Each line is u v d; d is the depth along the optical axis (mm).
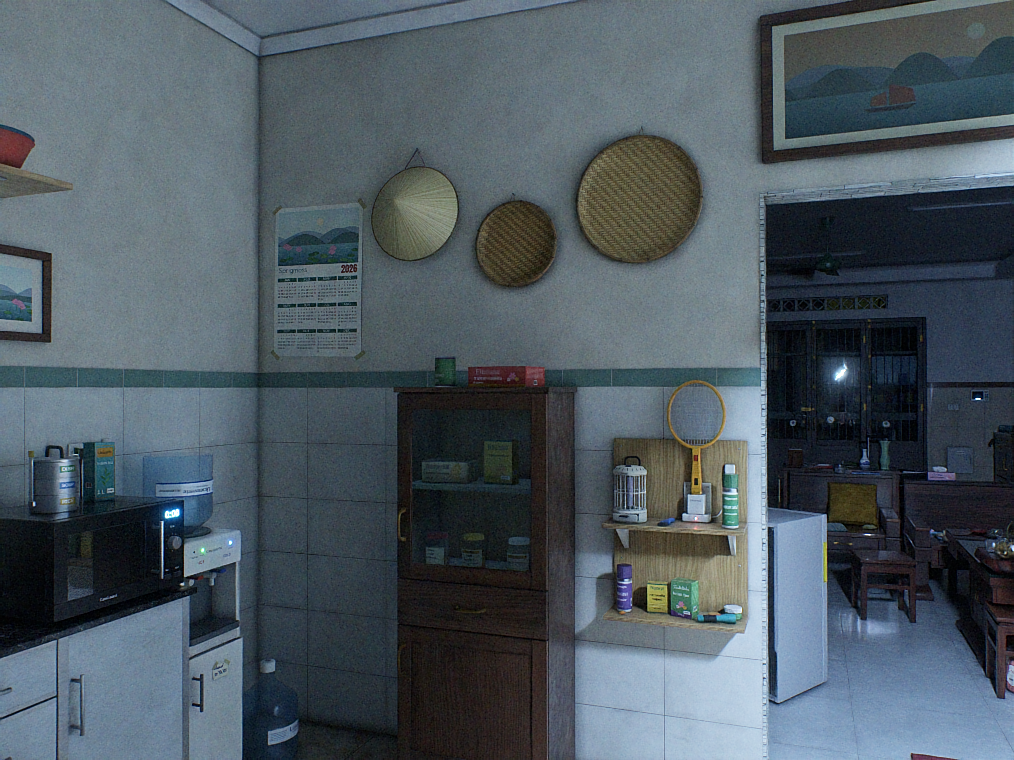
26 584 2238
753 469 2952
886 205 7071
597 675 3150
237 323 3596
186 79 3310
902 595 5395
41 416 2675
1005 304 10107
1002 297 10119
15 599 2252
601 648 3145
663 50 3085
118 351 2978
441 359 3128
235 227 3587
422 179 3362
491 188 3329
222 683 2942
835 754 3277
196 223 3360
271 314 3706
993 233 8360
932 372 10387
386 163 3503
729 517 2808
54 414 2721
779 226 7978
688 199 3044
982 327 10193
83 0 2843
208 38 3433
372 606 3503
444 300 3399
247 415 3652
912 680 4105
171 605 2585
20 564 2246
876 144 2796
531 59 3273
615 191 3143
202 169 3395
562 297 3217
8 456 2565
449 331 3390
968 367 10244
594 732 3152
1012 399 10068
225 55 3532
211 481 2971
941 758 3216
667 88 3078
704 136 3028
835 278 10560
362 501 3526
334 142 3596
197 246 3364
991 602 4129
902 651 4558
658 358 3081
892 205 7071
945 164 2744
